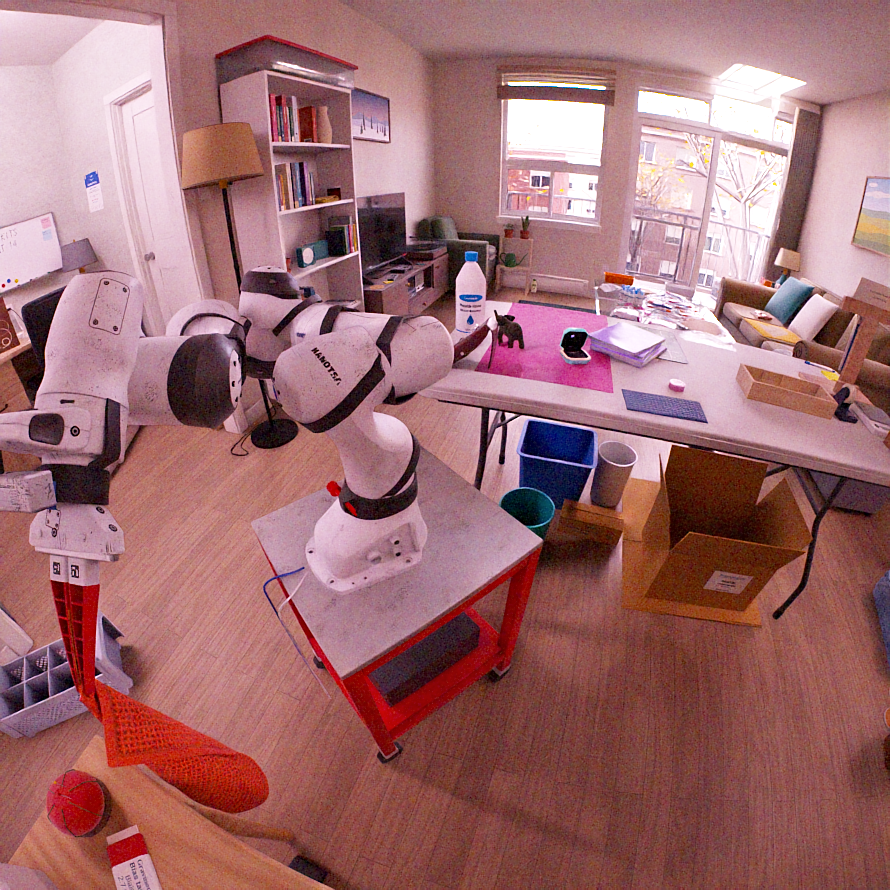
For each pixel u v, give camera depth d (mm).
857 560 1300
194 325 511
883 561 1266
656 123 3039
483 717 1007
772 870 529
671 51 2214
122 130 1673
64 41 1201
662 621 1220
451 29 2370
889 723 724
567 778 849
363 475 590
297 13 1518
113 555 256
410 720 831
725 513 1358
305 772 861
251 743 909
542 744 933
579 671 1107
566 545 1521
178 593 1302
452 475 877
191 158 1182
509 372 1047
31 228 1784
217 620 1229
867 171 1822
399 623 594
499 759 906
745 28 1465
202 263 1619
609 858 661
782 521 1114
